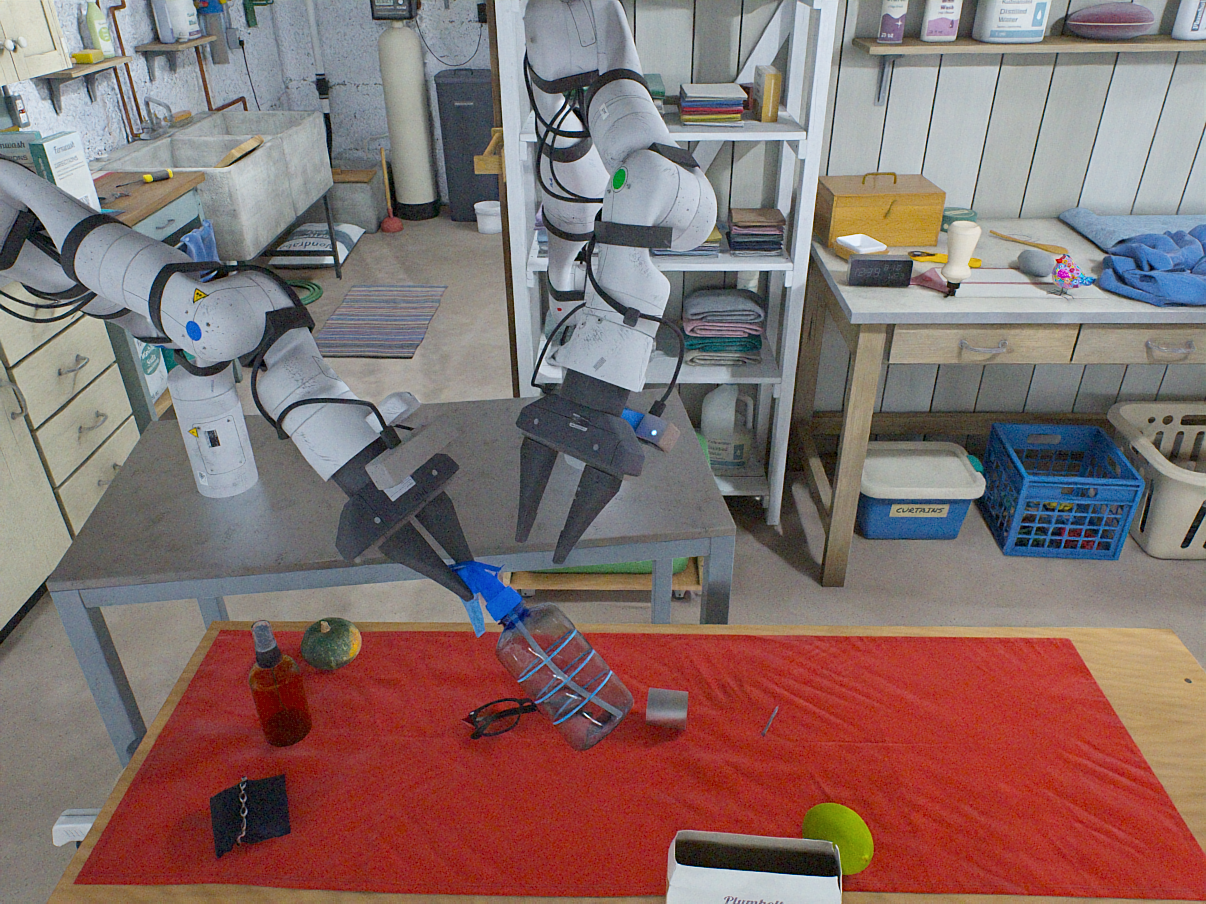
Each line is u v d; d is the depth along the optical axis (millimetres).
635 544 1312
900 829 916
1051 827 917
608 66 923
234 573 1249
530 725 1039
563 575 2481
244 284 803
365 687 1094
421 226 5649
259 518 1346
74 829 1047
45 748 2091
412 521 1335
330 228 4699
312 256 4784
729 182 2697
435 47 5547
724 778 973
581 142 1074
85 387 2652
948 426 3017
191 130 4084
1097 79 2528
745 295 2620
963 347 2143
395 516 814
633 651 1143
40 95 3318
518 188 2304
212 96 4692
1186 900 849
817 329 2826
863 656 1131
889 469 2718
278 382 795
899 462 2752
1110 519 2838
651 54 2520
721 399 2783
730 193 2726
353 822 930
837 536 2469
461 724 1040
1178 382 3003
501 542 1288
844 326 2330
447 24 5480
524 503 846
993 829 916
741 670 1111
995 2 2288
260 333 808
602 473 785
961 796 950
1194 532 2631
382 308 4436
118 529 1326
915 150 2637
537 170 966
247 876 879
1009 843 902
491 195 5638
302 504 1378
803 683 1091
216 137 3887
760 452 3083
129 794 963
